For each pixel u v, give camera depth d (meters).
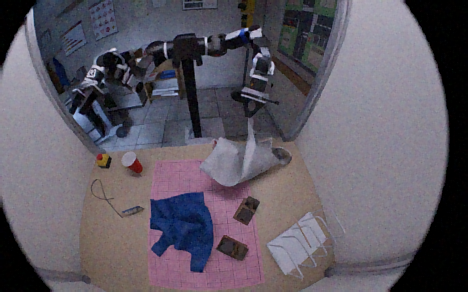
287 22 1.059
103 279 0.206
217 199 0.531
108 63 0.289
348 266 0.187
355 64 0.262
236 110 2.070
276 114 1.821
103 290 0.157
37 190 0.155
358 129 0.307
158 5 1.180
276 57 1.537
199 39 0.536
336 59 0.341
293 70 1.259
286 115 1.566
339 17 0.214
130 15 1.167
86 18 0.840
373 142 0.245
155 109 2.087
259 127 1.844
